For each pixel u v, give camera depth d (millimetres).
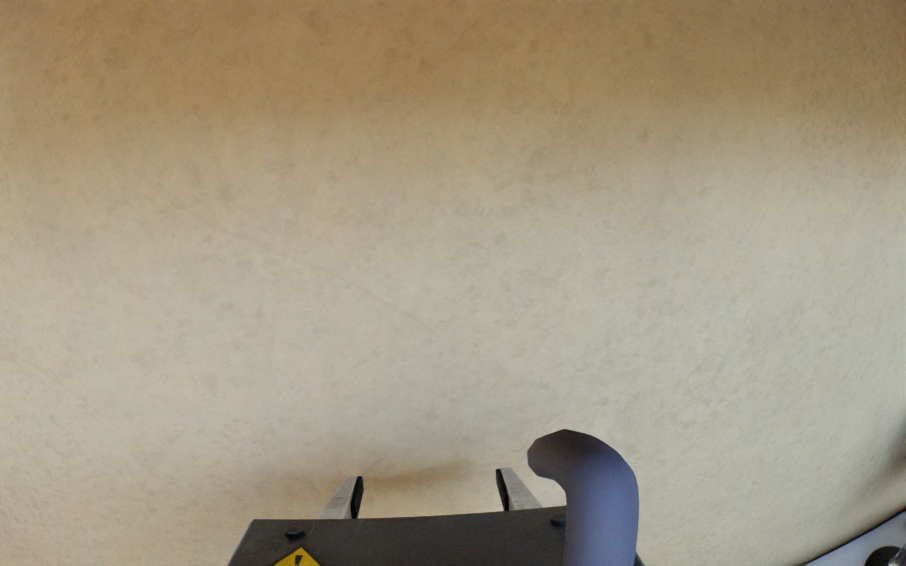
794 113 260
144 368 244
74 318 225
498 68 222
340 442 287
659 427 336
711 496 386
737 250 289
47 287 216
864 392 383
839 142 274
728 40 236
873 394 389
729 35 235
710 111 250
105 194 207
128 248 219
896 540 498
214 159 212
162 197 214
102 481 266
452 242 251
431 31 209
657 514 379
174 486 277
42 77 178
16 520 266
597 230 265
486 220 250
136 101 195
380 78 214
